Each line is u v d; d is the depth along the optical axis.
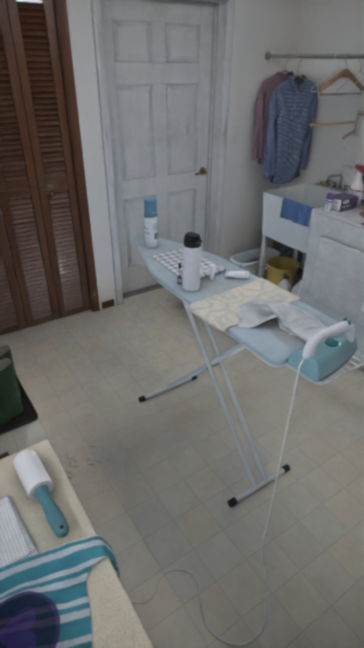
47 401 2.444
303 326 1.463
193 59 2.989
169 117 3.085
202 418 2.349
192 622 1.495
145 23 2.706
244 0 2.869
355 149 3.134
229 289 1.733
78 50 2.445
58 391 2.519
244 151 3.447
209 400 2.474
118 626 0.685
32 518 0.842
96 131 2.710
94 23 2.415
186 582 1.609
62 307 3.166
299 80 3.045
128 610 0.705
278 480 2.009
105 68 2.563
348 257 2.520
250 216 3.816
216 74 3.083
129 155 3.041
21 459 0.904
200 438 2.224
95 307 3.304
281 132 3.114
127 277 3.512
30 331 3.065
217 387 1.964
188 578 1.622
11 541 0.794
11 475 0.928
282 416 2.373
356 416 2.383
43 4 2.273
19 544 0.789
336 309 2.711
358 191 2.663
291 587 1.600
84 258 3.099
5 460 0.962
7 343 2.932
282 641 1.451
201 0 2.745
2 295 2.871
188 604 1.544
